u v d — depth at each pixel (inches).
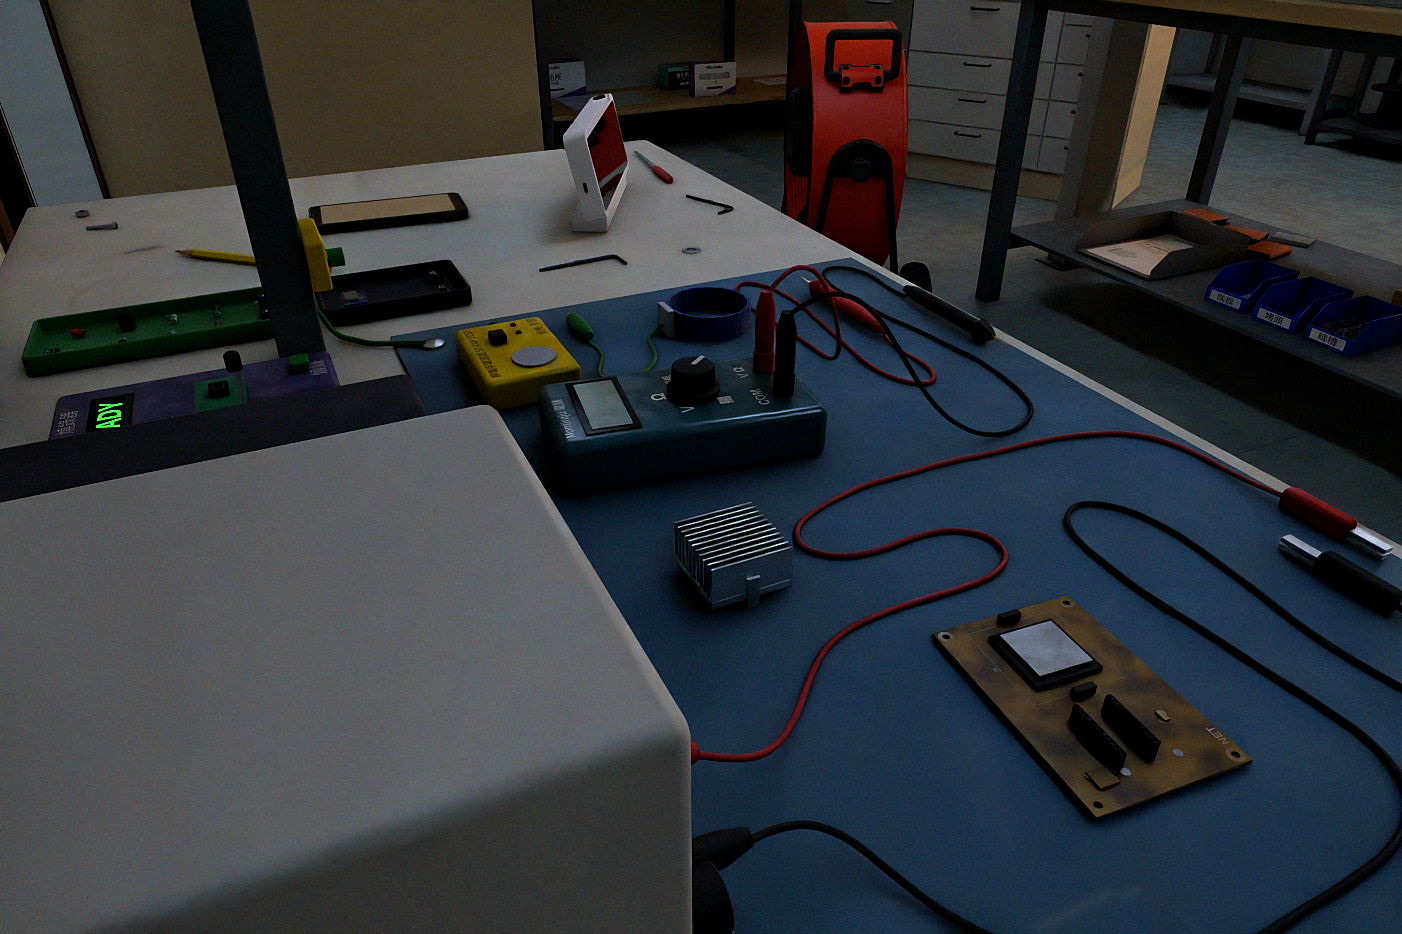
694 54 186.25
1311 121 173.16
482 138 88.67
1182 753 13.70
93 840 5.46
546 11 171.23
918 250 126.27
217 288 30.53
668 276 31.17
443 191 40.04
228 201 38.99
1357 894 11.95
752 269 31.68
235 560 7.72
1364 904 11.83
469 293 28.98
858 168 90.70
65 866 5.32
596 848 6.32
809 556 18.02
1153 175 157.48
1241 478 20.01
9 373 25.27
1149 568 17.64
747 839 11.48
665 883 6.83
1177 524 18.83
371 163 85.31
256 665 6.68
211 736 6.12
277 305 24.58
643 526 18.91
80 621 7.09
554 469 20.77
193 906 5.17
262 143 22.70
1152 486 20.02
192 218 37.02
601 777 6.01
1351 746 13.99
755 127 190.65
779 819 12.97
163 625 7.05
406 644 6.85
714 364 22.33
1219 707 14.66
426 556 7.75
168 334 27.11
